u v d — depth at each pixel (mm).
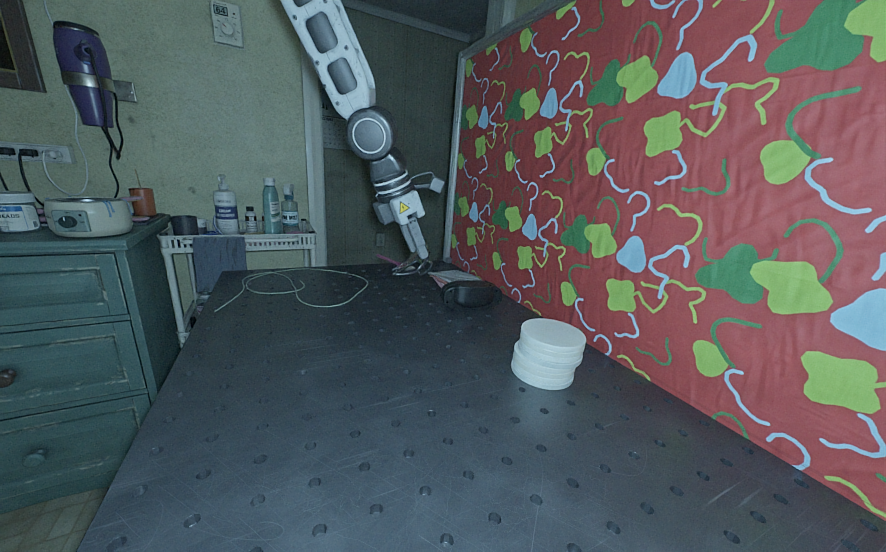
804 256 379
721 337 458
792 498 357
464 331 679
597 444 410
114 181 1088
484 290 764
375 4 2429
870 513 346
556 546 292
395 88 2712
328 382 488
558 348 488
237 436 381
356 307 755
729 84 431
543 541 295
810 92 367
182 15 1042
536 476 359
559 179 706
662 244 522
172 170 1146
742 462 400
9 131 955
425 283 953
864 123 334
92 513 963
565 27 664
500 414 449
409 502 321
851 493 359
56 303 788
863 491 351
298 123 1274
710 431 448
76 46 807
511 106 833
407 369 535
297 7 418
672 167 501
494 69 887
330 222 2803
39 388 823
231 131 1188
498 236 922
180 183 1167
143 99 1060
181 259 1237
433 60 2781
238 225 1207
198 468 339
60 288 779
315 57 446
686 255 491
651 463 388
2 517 935
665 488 357
